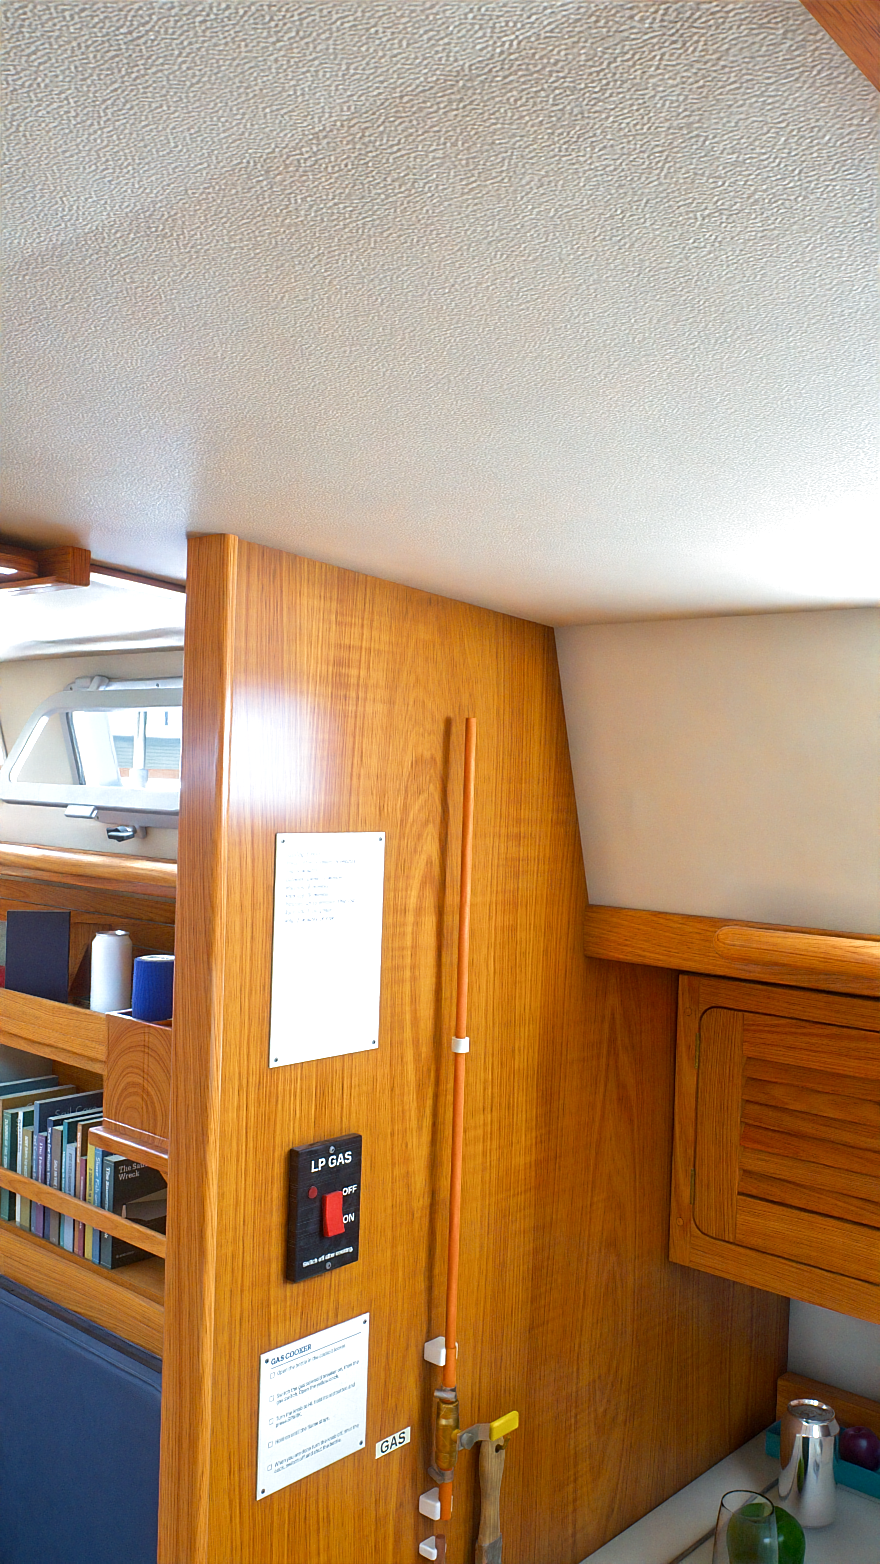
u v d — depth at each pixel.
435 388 0.655
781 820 1.226
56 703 1.875
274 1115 1.078
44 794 1.760
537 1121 1.345
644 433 0.700
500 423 0.702
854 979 1.197
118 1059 1.139
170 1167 1.049
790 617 1.169
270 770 1.064
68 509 0.976
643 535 0.925
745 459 0.732
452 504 0.879
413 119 0.410
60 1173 2.247
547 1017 1.352
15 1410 2.133
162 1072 1.097
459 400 0.670
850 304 0.520
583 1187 1.409
